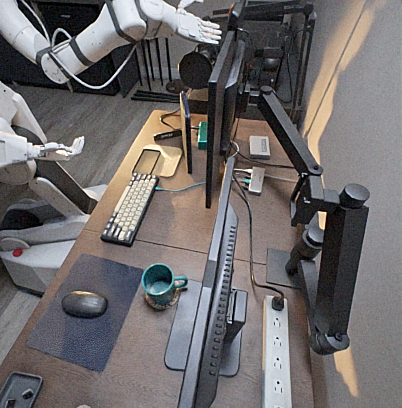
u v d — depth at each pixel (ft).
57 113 8.598
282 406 1.544
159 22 2.298
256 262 2.293
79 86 9.145
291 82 4.423
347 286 1.286
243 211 2.674
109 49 2.396
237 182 2.717
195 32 2.530
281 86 4.335
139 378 1.744
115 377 1.751
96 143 7.441
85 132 7.823
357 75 2.234
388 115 1.656
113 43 2.316
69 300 1.974
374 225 1.605
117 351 1.853
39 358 1.838
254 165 3.136
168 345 1.835
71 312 1.959
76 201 3.455
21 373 1.734
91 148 7.291
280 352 1.726
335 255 1.244
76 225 3.594
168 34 2.454
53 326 1.966
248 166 3.126
